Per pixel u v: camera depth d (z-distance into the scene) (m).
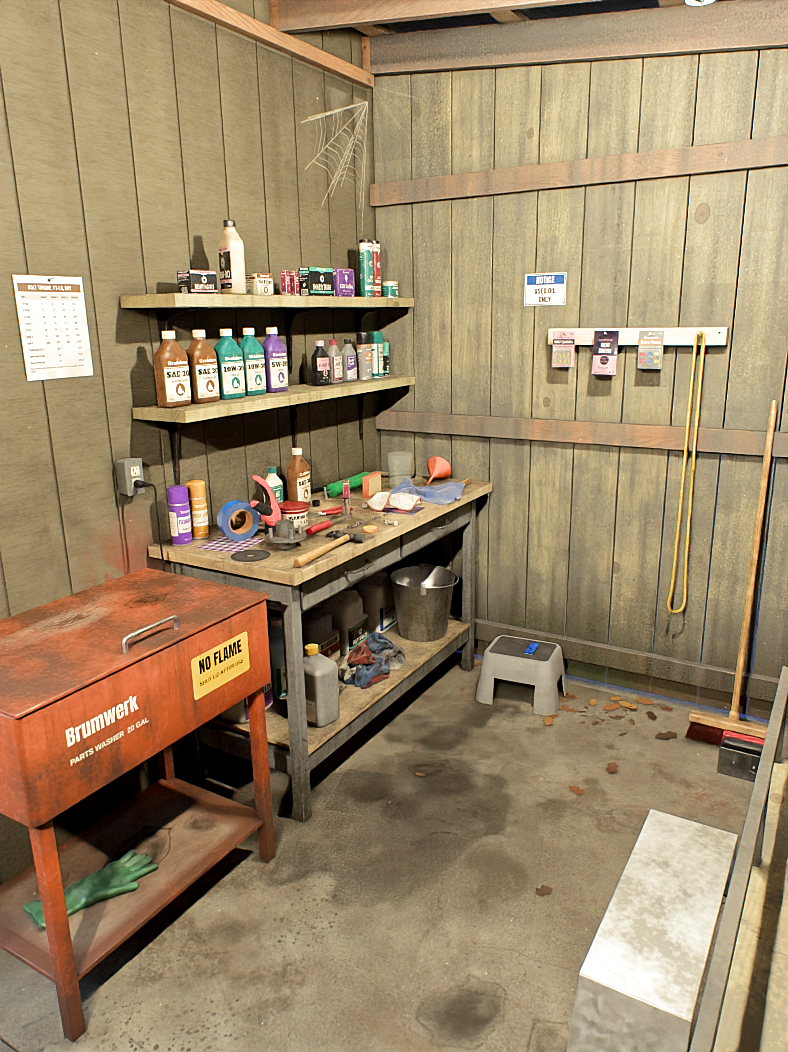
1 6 1.935
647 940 1.274
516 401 3.332
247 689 2.144
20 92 2.004
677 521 2.987
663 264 2.901
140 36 2.296
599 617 3.372
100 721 1.714
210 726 2.721
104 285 2.293
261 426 2.978
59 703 1.616
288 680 2.431
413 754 2.940
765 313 2.766
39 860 1.663
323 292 2.978
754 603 3.023
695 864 1.447
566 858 2.365
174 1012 1.864
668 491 3.091
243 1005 1.880
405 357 3.559
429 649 3.276
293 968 1.984
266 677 2.211
